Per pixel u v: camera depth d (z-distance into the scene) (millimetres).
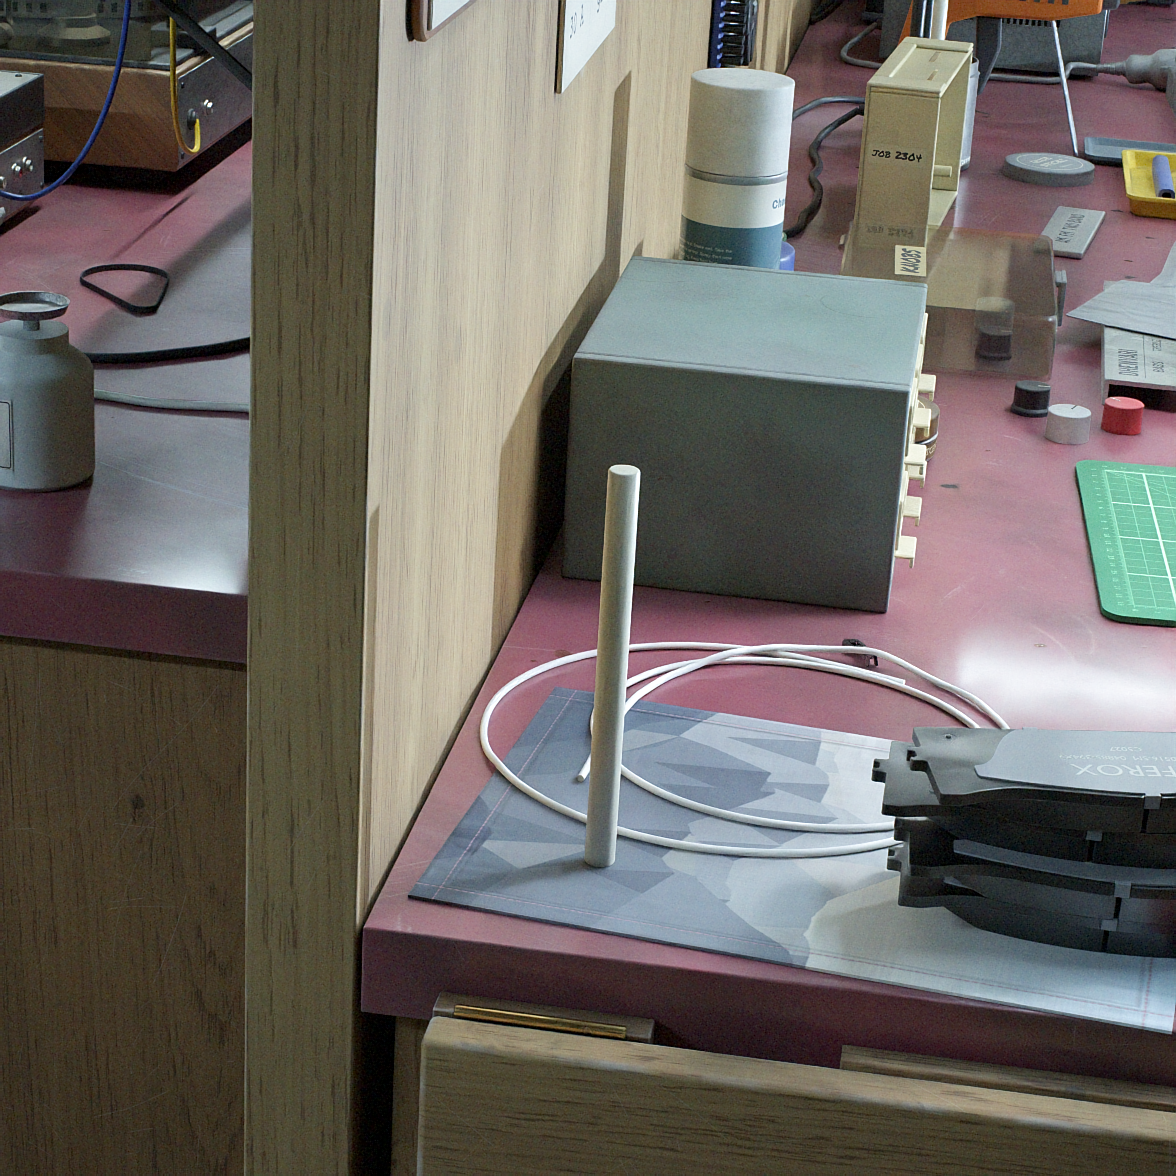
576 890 945
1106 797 894
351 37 805
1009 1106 871
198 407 1449
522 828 988
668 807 1010
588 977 909
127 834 1278
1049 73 2457
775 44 2265
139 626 1226
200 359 1537
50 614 1231
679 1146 889
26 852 1291
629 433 1194
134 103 1866
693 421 1187
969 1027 892
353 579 870
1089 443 1451
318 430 853
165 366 1521
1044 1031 888
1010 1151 870
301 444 856
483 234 1010
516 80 1043
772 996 900
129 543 1263
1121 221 1933
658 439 1193
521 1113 894
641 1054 889
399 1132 956
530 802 1008
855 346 1224
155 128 1870
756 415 1181
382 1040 987
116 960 1305
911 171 1791
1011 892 918
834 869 971
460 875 951
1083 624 1207
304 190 825
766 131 1349
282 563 872
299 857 911
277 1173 960
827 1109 875
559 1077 887
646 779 1032
